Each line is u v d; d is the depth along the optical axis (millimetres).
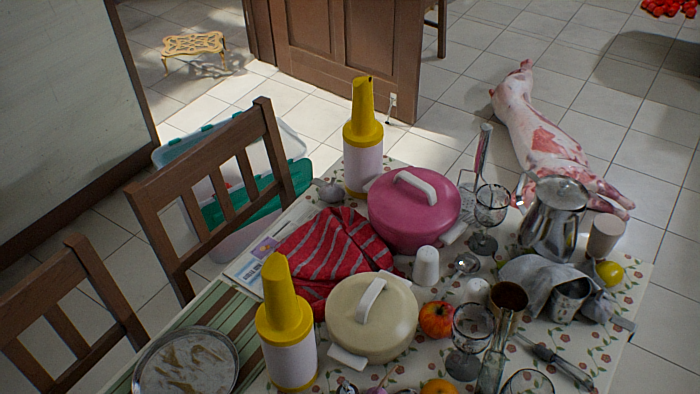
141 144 2526
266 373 1028
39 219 2228
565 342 1059
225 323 1103
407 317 993
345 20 2645
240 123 1379
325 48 2829
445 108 2877
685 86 2969
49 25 1962
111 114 2326
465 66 3158
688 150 2600
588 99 2905
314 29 2796
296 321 890
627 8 3607
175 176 1270
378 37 2578
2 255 2152
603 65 3133
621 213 2275
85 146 2280
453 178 2500
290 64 3055
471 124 2777
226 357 1047
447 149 2644
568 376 1010
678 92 2932
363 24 2586
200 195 2301
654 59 3165
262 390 1004
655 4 3523
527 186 2300
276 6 2853
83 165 2307
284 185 1574
